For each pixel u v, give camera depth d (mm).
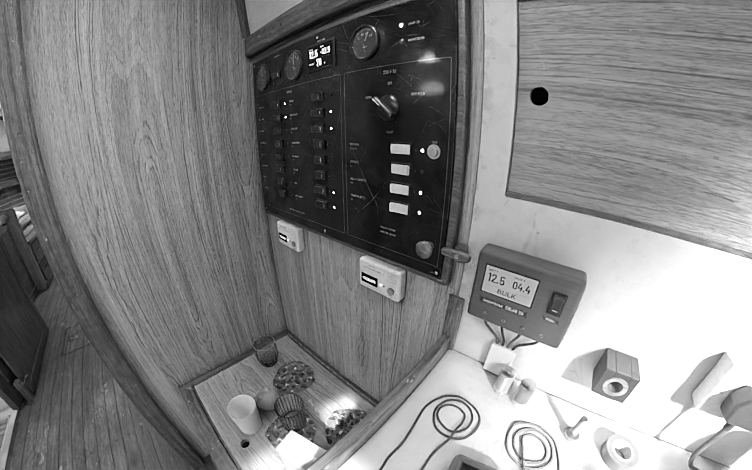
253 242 835
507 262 326
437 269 430
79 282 444
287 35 511
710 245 166
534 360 360
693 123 158
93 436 774
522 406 335
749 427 110
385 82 391
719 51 118
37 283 1721
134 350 595
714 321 168
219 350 818
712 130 145
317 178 574
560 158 276
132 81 458
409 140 397
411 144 392
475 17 280
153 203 577
